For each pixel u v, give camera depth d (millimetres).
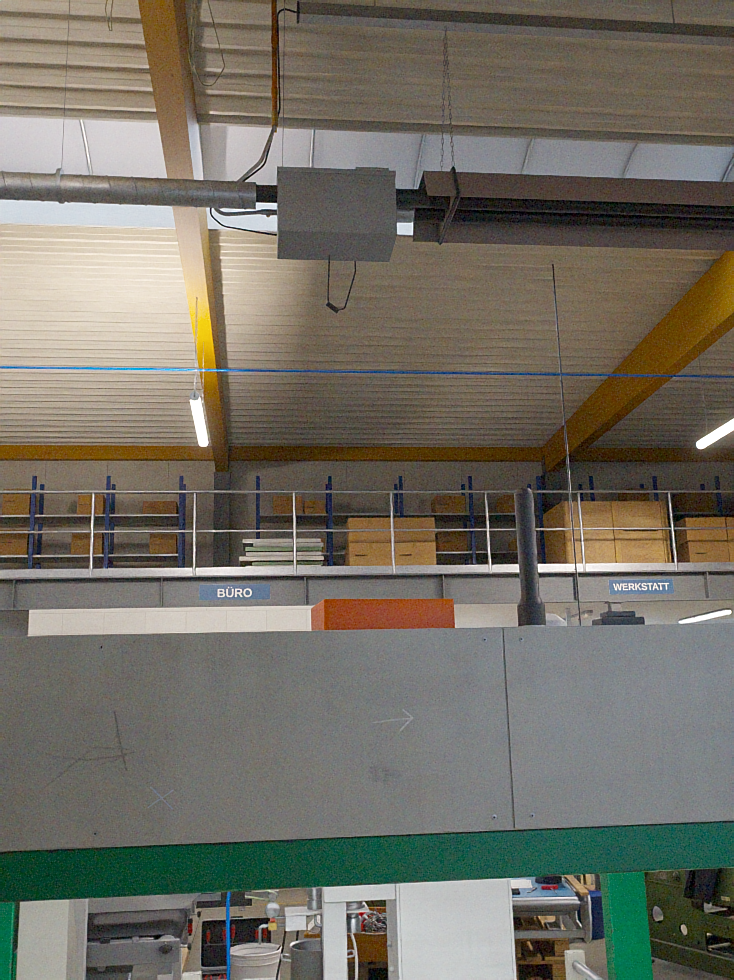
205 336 10409
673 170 9893
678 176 9958
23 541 14912
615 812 1508
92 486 16064
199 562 15979
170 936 5622
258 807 1450
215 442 14371
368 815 1466
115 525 15961
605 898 3233
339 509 16445
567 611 13454
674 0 6718
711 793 1531
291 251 5535
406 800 1477
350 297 11303
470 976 3330
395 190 5435
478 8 6612
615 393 13500
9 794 1416
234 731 1471
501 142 9454
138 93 7619
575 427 15196
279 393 14138
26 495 15078
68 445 16031
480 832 1482
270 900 6050
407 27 5913
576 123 8049
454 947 3346
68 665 1466
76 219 9426
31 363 12709
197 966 7713
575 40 6967
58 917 3012
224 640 1500
